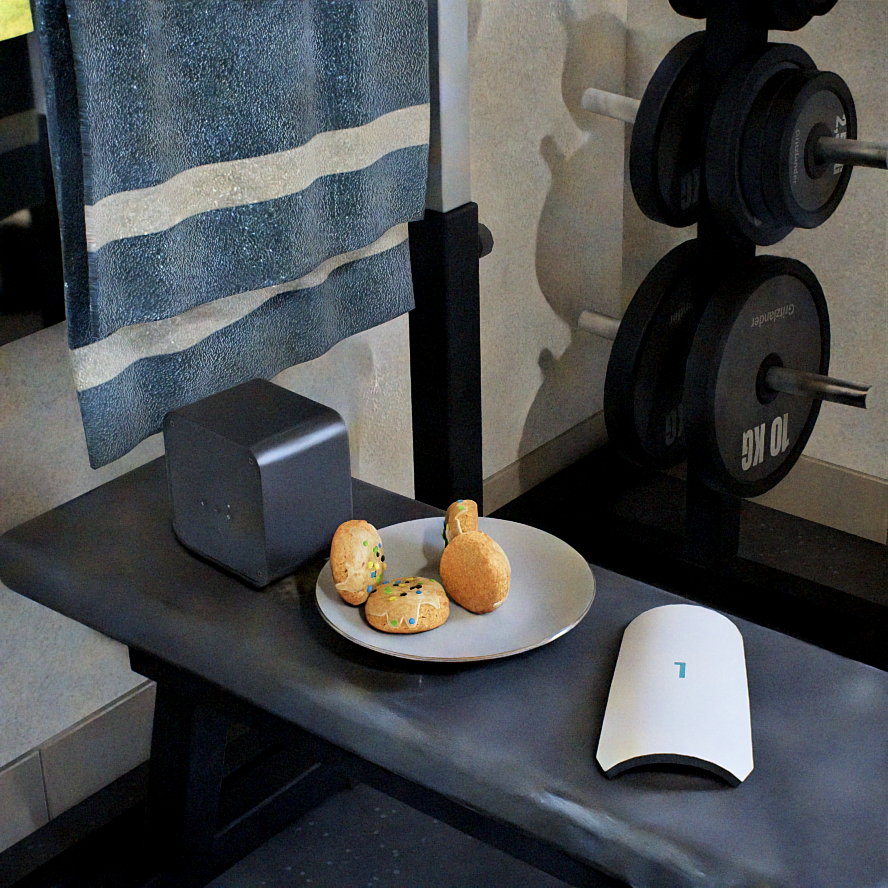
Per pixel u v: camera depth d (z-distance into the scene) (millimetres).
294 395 1467
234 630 1397
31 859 1854
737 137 1936
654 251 2465
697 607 1370
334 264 1645
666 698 1257
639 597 1426
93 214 1347
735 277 2045
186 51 1400
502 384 2362
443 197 1677
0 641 1808
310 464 1420
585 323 2241
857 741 1252
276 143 1470
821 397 2065
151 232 1398
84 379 1449
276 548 1422
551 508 2378
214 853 1797
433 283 1715
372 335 2131
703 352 2013
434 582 1389
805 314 2152
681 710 1243
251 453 1386
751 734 1262
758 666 1337
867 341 2307
